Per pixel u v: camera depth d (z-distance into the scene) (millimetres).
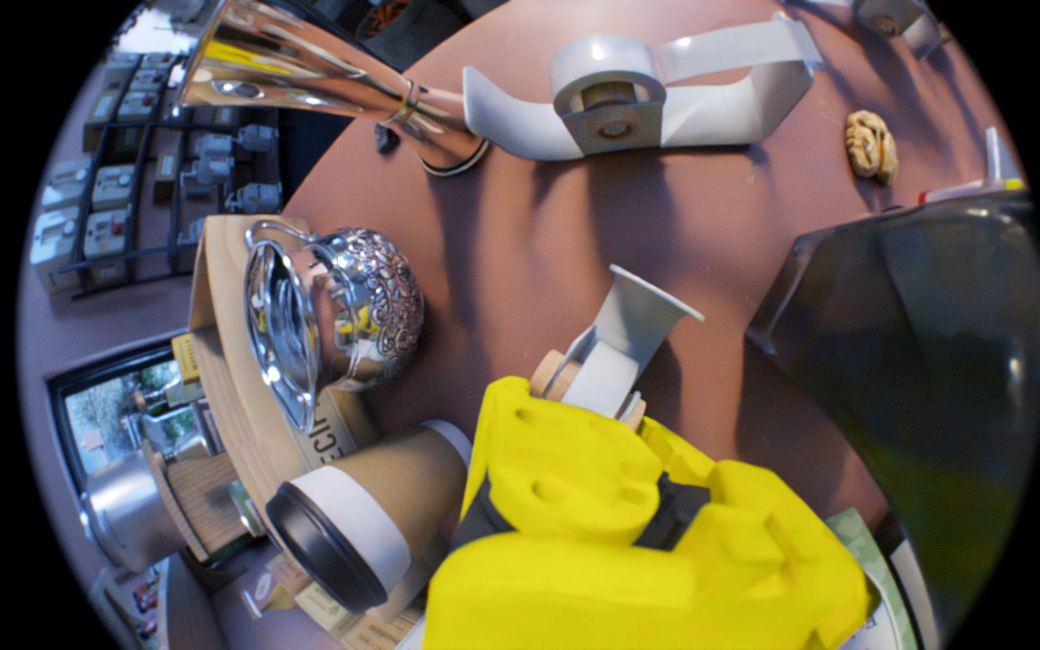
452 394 163
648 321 112
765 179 86
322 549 69
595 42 57
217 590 357
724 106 82
